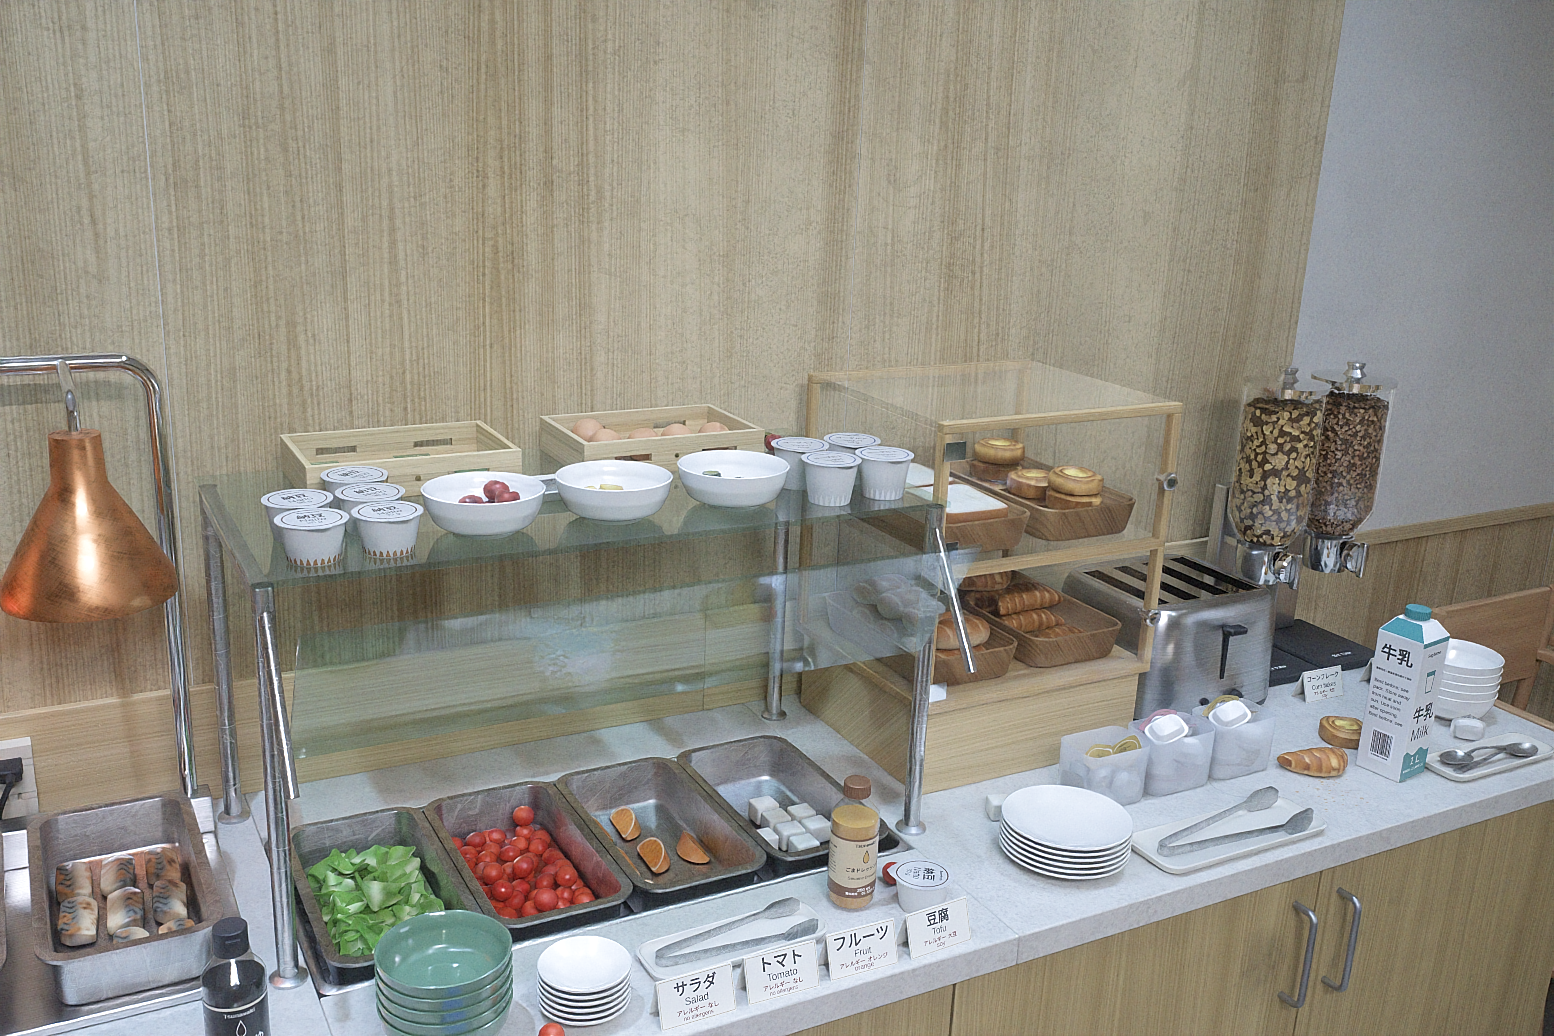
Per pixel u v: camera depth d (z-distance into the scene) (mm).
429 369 1855
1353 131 2526
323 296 1766
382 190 1765
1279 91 2416
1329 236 2569
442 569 1940
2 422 1636
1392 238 2649
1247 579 2294
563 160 1863
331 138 1720
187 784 1732
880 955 1554
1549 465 3077
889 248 2136
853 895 1649
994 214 2209
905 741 1953
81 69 1577
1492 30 2622
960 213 2179
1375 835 1903
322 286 1762
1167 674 2148
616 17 1844
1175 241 2398
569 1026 1437
